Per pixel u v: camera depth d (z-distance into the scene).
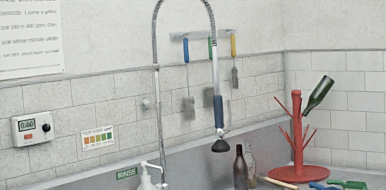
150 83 2.248
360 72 2.688
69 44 1.949
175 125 2.364
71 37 1.954
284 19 2.941
